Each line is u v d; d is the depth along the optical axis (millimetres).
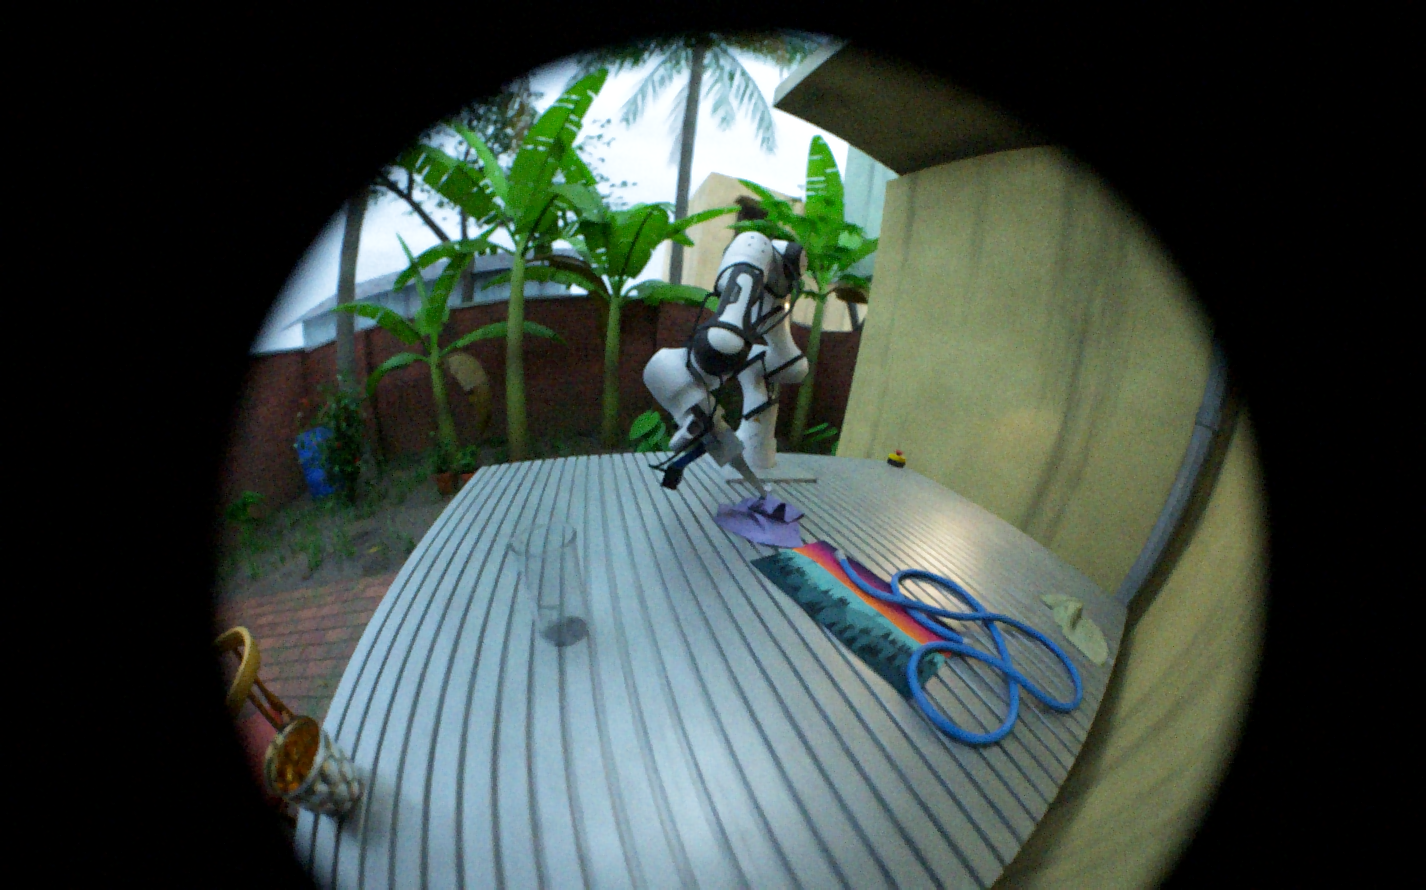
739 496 835
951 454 1475
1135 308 437
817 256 2318
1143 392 544
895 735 316
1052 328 801
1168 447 508
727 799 248
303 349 1469
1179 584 407
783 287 691
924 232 1141
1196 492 412
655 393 560
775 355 833
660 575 533
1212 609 189
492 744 242
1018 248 757
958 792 252
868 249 3261
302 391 1728
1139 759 192
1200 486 413
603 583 477
